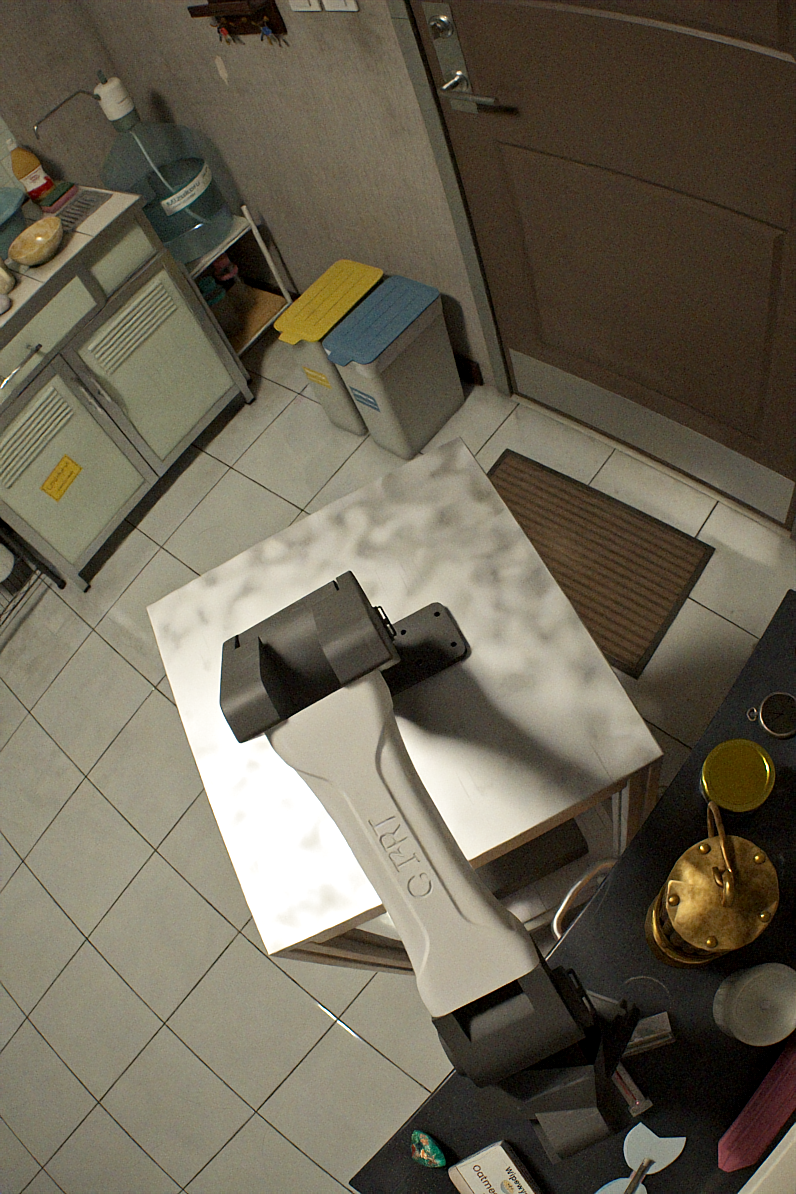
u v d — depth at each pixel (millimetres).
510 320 1886
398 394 1954
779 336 1332
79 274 1683
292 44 1412
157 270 1854
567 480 2020
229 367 2230
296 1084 1548
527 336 1898
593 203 1367
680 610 1806
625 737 783
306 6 1263
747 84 912
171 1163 1508
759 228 1153
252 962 1692
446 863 411
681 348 1560
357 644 414
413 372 1951
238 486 2272
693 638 1771
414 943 409
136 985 1722
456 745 822
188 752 1953
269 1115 1526
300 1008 1624
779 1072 600
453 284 1902
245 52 1513
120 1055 1652
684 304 1443
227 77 1637
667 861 754
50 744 2063
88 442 1983
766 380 1462
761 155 1015
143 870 1846
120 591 2220
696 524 1886
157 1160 1517
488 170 1464
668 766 1666
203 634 952
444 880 411
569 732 800
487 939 406
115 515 2183
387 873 412
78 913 1834
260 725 413
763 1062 641
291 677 476
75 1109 1607
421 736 835
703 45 897
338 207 1901
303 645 475
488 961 405
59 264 1639
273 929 783
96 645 2162
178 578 2186
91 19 1650
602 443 2046
